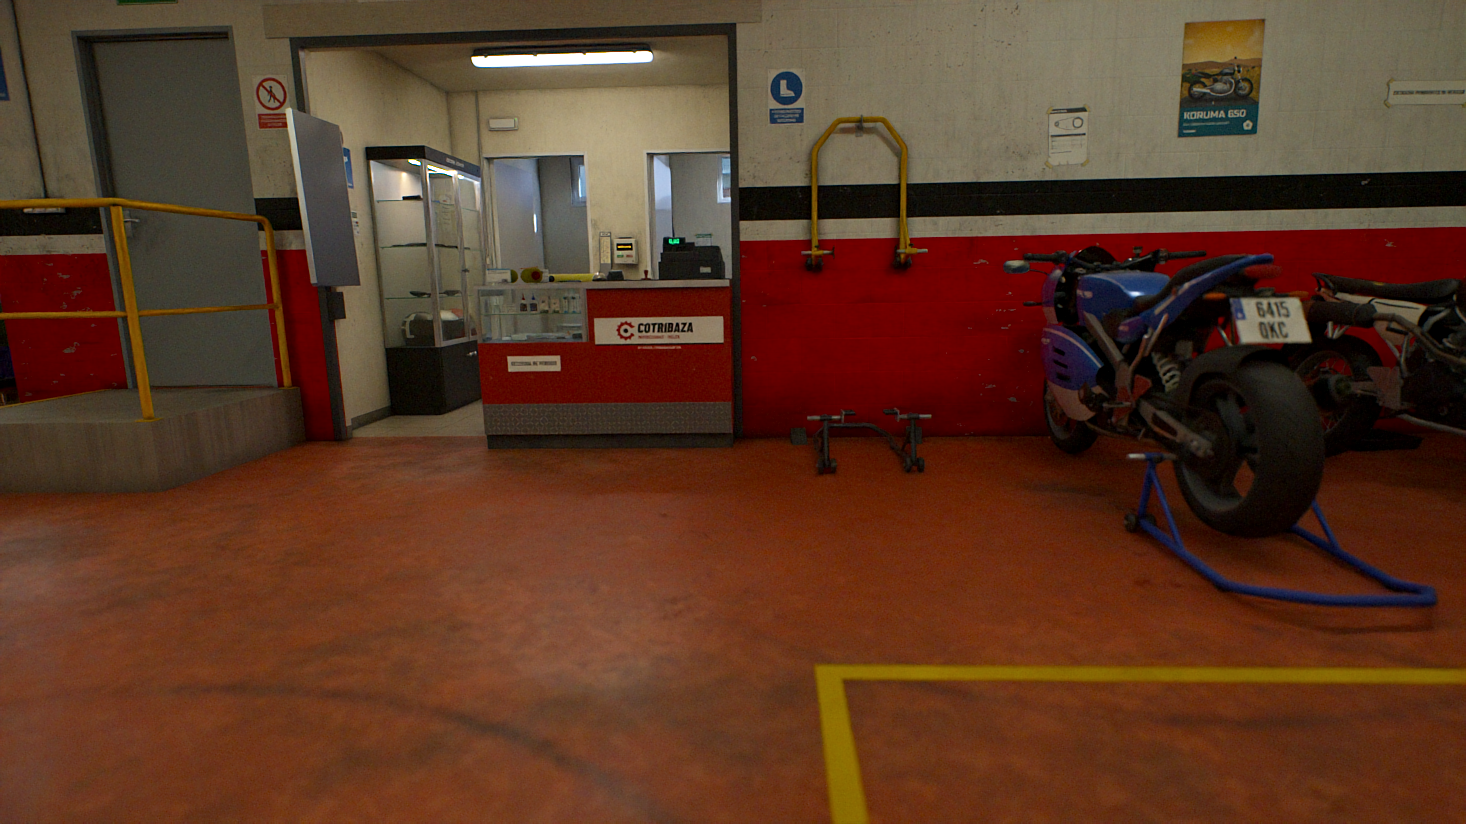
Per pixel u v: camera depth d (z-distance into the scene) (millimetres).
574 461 3987
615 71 5922
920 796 1379
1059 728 1577
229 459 3967
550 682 1793
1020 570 2421
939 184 4194
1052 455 3940
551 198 9095
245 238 4498
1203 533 2732
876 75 4108
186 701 1737
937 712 1643
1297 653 1868
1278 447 2265
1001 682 1759
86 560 2653
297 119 4132
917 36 4064
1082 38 4030
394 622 2125
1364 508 2985
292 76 4246
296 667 1884
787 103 4153
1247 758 1470
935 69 4089
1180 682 1746
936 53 4075
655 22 4106
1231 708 1639
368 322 5168
